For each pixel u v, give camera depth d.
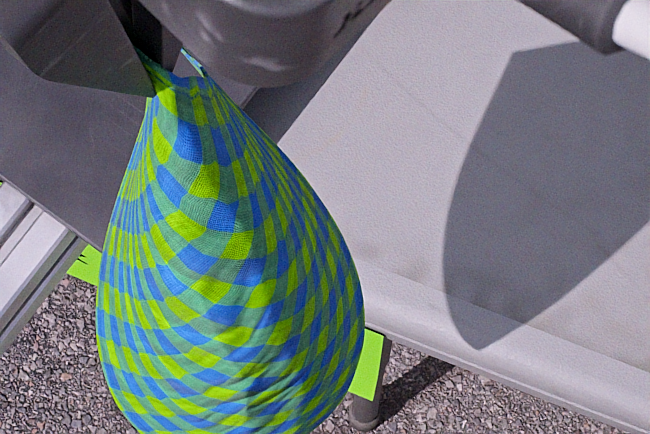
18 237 0.680
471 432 1.425
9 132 0.682
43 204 0.671
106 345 0.501
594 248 0.711
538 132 0.729
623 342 0.697
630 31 0.142
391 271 0.709
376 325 0.728
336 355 0.497
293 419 0.506
